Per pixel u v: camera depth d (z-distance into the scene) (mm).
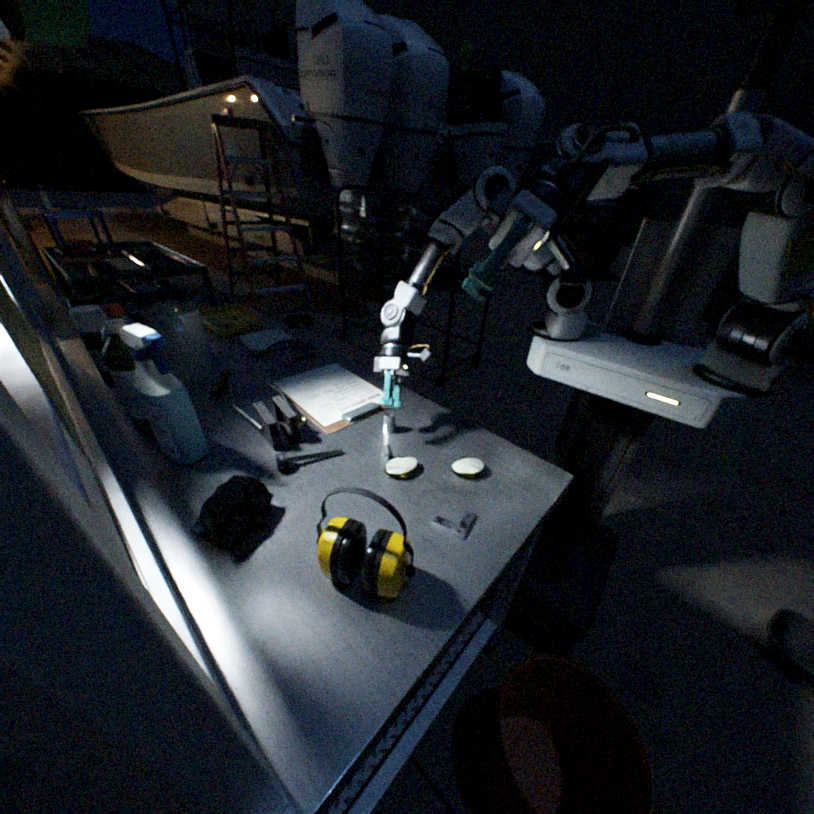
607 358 734
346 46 2537
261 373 1036
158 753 164
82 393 896
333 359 1142
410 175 3576
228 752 210
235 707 387
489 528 608
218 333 1229
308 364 1102
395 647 445
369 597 496
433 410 916
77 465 189
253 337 1220
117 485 556
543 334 818
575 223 5742
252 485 584
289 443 772
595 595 1079
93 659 119
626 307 875
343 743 367
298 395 934
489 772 820
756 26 9006
